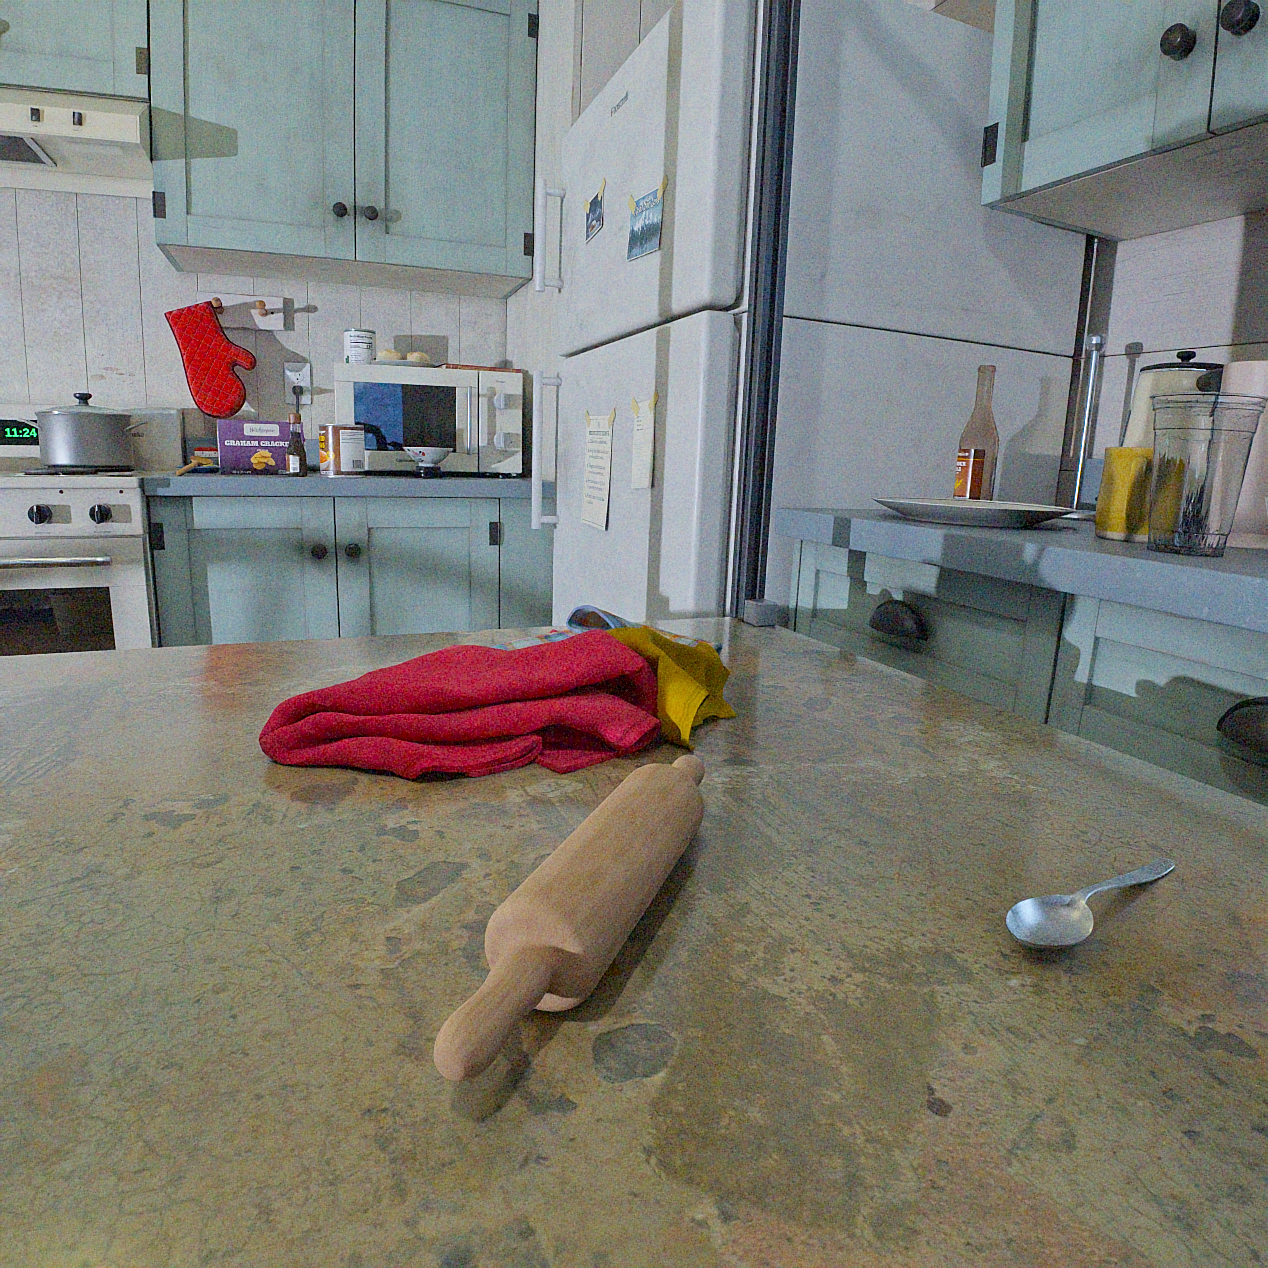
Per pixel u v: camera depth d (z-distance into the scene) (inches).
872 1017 10.32
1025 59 41.37
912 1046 9.78
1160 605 24.39
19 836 13.95
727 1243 7.11
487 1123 8.41
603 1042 9.73
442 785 17.23
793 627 46.89
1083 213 45.09
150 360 80.31
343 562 70.57
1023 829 16.01
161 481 62.42
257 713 21.31
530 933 9.85
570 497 66.06
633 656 20.49
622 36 67.30
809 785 17.97
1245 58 30.86
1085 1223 7.28
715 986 10.89
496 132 76.87
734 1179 7.81
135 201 76.59
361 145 72.43
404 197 75.13
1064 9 39.08
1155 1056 9.57
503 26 74.83
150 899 12.27
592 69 67.02
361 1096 8.67
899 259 45.91
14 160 69.08
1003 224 48.18
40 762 17.30
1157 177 38.51
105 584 61.63
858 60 42.23
